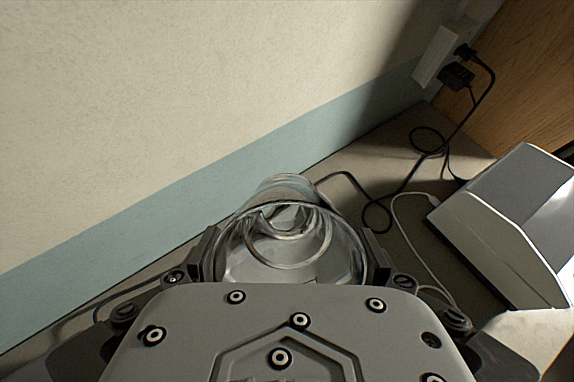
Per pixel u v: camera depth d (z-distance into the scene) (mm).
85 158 260
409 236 569
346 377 67
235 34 255
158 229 445
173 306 89
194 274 131
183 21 218
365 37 381
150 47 218
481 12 550
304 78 371
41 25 169
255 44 278
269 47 292
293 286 97
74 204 296
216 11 228
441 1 427
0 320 376
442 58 508
